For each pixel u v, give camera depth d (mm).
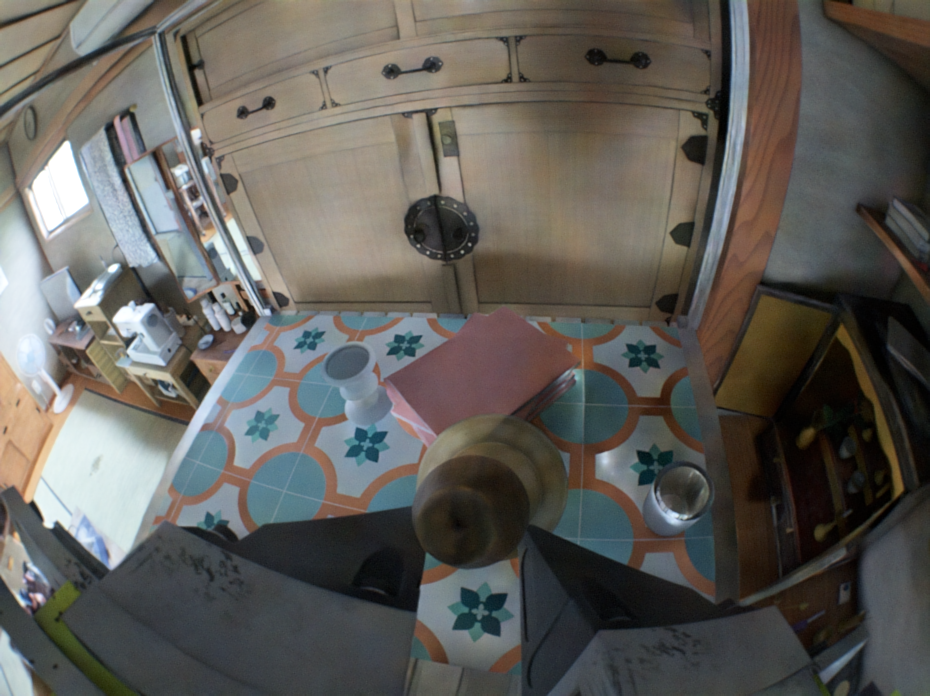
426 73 566
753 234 603
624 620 50
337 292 969
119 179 1215
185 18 780
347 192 762
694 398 538
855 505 523
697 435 490
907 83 194
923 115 209
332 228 832
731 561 353
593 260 780
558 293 857
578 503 455
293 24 521
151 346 1442
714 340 803
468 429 205
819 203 507
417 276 892
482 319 642
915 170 316
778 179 512
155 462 1573
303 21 518
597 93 542
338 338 739
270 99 618
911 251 332
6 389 1286
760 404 804
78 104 959
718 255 527
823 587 515
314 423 598
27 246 1636
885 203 424
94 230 1602
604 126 581
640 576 72
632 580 70
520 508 70
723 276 685
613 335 654
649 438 503
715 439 482
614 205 686
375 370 666
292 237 866
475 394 534
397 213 782
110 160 1135
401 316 765
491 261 829
